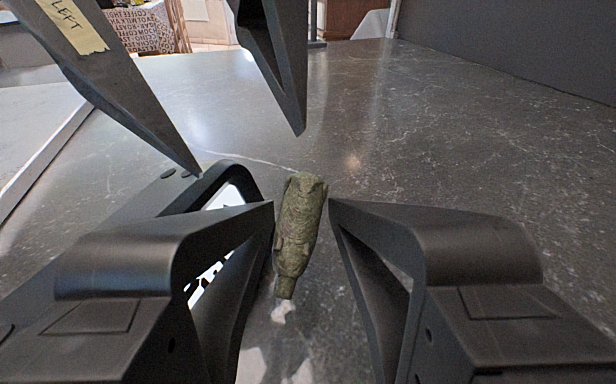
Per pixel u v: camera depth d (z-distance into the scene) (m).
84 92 0.092
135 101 0.076
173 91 0.430
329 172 0.250
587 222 0.196
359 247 0.089
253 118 0.345
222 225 0.059
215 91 0.427
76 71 0.070
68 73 0.090
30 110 0.334
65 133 0.301
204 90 0.431
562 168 0.250
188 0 4.145
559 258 0.172
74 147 0.292
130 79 0.075
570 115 0.341
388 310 0.069
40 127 0.296
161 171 0.254
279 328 0.140
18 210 0.214
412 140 0.295
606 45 0.352
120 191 0.231
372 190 0.228
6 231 0.196
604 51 0.355
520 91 0.410
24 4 0.061
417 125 0.324
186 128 0.325
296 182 0.103
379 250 0.058
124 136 0.311
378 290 0.074
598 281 0.159
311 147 0.286
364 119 0.339
